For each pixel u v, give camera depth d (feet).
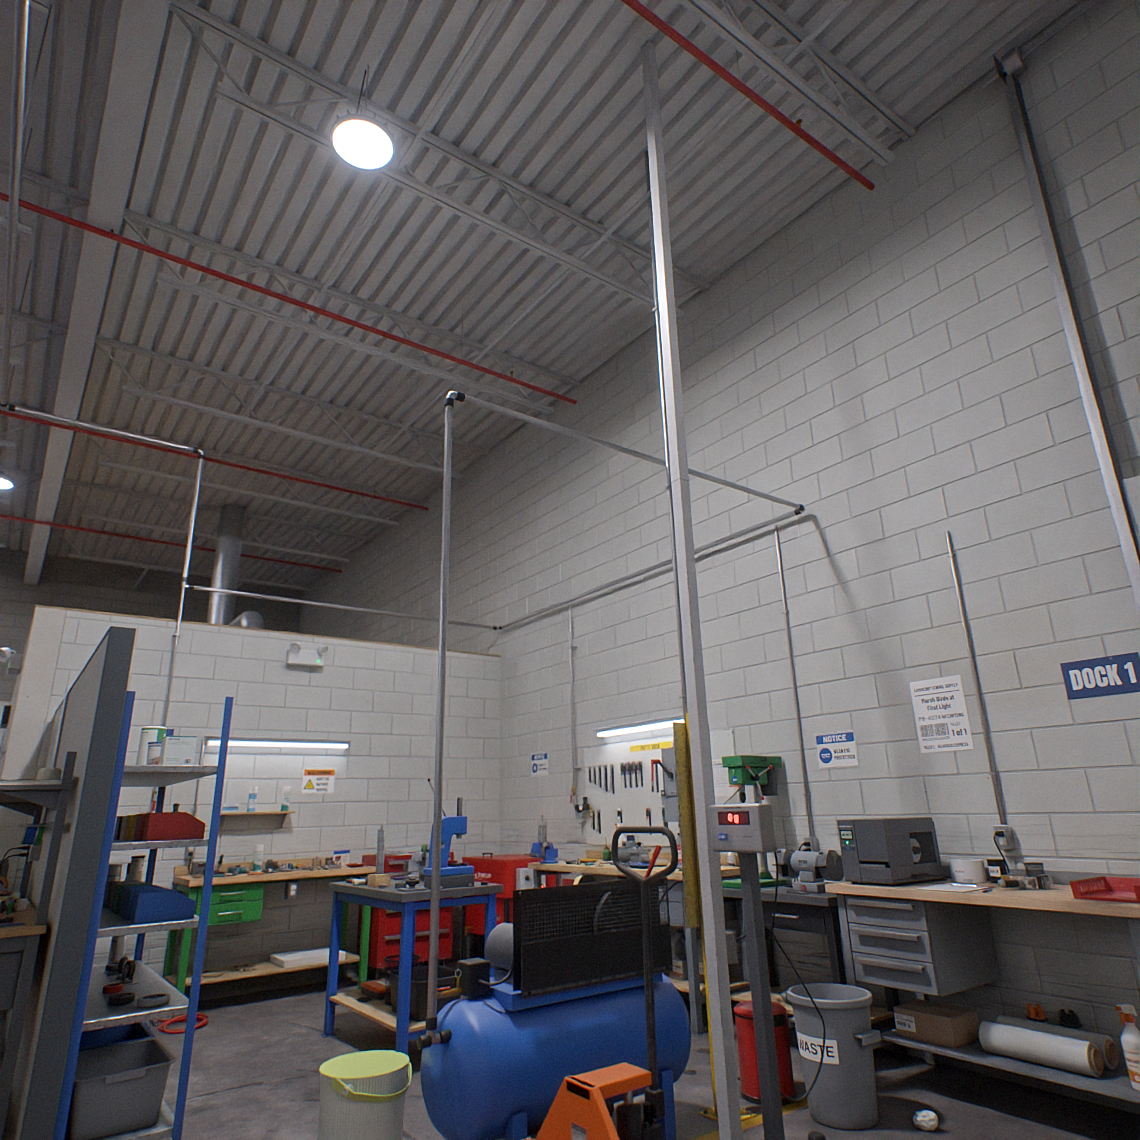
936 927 11.646
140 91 13.335
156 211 18.158
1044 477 13.211
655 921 11.184
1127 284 12.680
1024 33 14.576
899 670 14.793
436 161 16.946
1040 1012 11.660
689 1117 11.022
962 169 15.462
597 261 20.117
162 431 28.241
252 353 23.877
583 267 18.111
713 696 18.559
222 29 13.946
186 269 20.073
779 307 18.913
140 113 13.740
